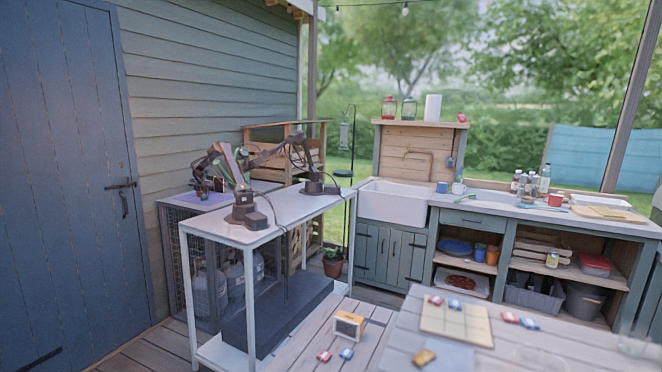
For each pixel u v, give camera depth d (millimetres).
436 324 1178
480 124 10211
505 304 2410
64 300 1699
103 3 1662
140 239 2044
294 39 3275
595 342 1131
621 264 2190
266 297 2178
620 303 2122
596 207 2130
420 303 1328
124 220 1931
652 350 1101
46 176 1549
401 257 2549
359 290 2753
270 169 2780
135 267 2041
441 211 2330
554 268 2155
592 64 11388
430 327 1161
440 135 2741
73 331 1761
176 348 2034
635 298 1947
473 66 14432
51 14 1477
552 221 2011
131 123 1884
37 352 1622
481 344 1088
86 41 1618
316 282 2385
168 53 2035
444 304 1302
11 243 1466
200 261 2318
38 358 1627
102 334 1910
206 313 2234
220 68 2437
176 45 2082
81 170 1682
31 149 1482
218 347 1851
